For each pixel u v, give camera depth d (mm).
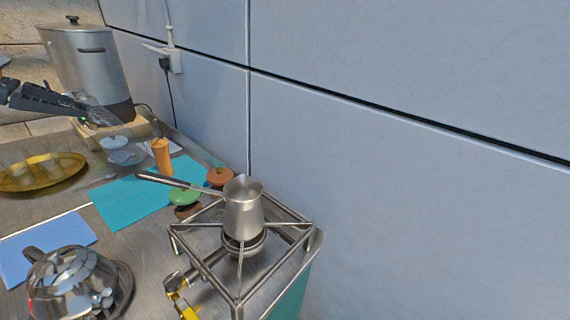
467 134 422
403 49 422
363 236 654
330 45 510
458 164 432
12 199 720
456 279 519
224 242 564
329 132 598
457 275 514
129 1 1063
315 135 633
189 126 1135
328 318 943
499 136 378
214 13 718
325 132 607
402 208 542
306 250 651
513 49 333
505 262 441
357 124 538
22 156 907
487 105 374
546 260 398
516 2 315
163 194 794
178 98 1101
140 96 1439
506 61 342
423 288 586
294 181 764
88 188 791
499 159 389
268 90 687
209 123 994
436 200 483
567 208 357
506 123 367
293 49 577
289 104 653
